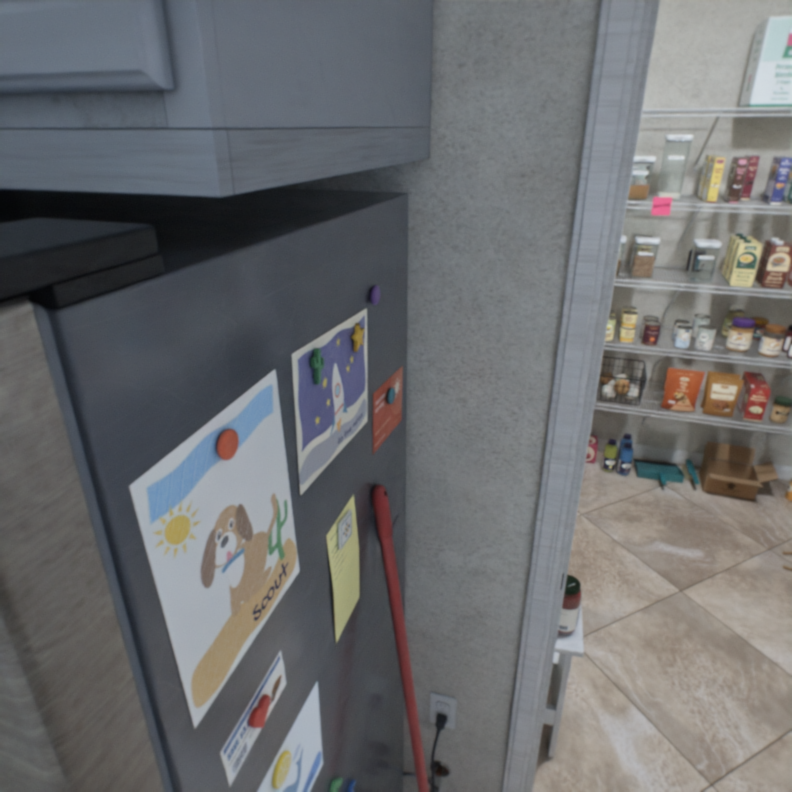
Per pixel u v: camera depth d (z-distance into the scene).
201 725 0.558
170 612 0.485
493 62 0.881
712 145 2.795
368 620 1.060
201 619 0.531
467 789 1.610
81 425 0.378
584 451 1.132
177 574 0.488
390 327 0.952
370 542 1.006
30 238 0.361
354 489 0.890
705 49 2.657
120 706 0.443
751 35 2.586
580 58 0.844
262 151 0.489
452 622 1.374
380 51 0.703
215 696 0.573
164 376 0.440
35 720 0.374
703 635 2.301
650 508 3.064
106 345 0.382
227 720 0.606
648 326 2.863
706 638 2.288
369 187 1.019
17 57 0.426
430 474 1.224
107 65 0.405
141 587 0.448
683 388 2.942
